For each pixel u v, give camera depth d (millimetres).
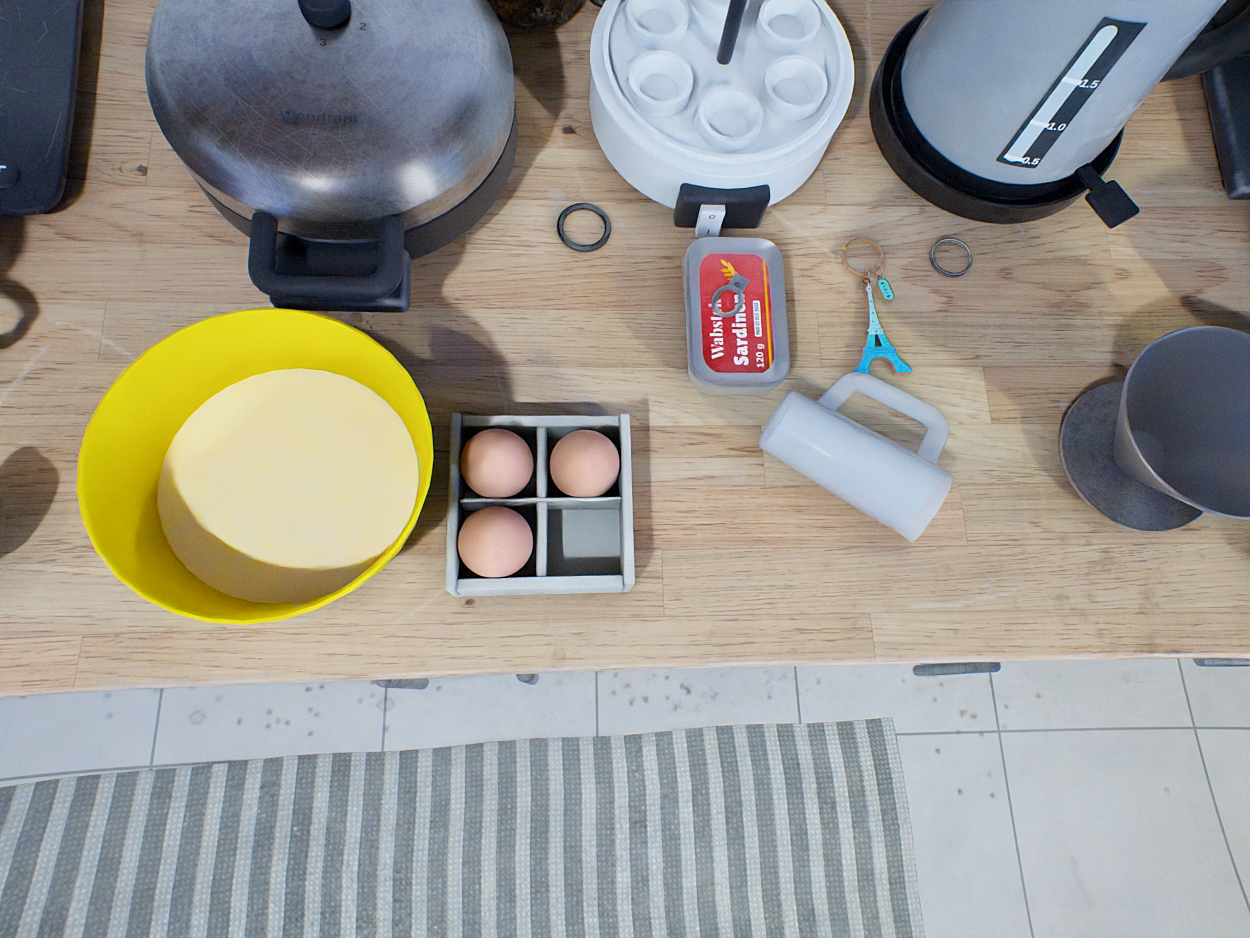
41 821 1269
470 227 561
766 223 611
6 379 532
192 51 492
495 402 555
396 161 486
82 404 531
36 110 563
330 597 424
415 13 512
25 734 1301
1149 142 659
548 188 603
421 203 503
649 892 1307
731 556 540
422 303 570
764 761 1376
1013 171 586
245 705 1335
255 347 486
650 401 565
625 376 569
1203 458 550
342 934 1257
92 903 1246
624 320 580
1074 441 568
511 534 477
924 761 1402
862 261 609
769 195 560
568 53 636
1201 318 619
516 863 1302
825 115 554
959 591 547
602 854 1316
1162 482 484
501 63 523
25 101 564
